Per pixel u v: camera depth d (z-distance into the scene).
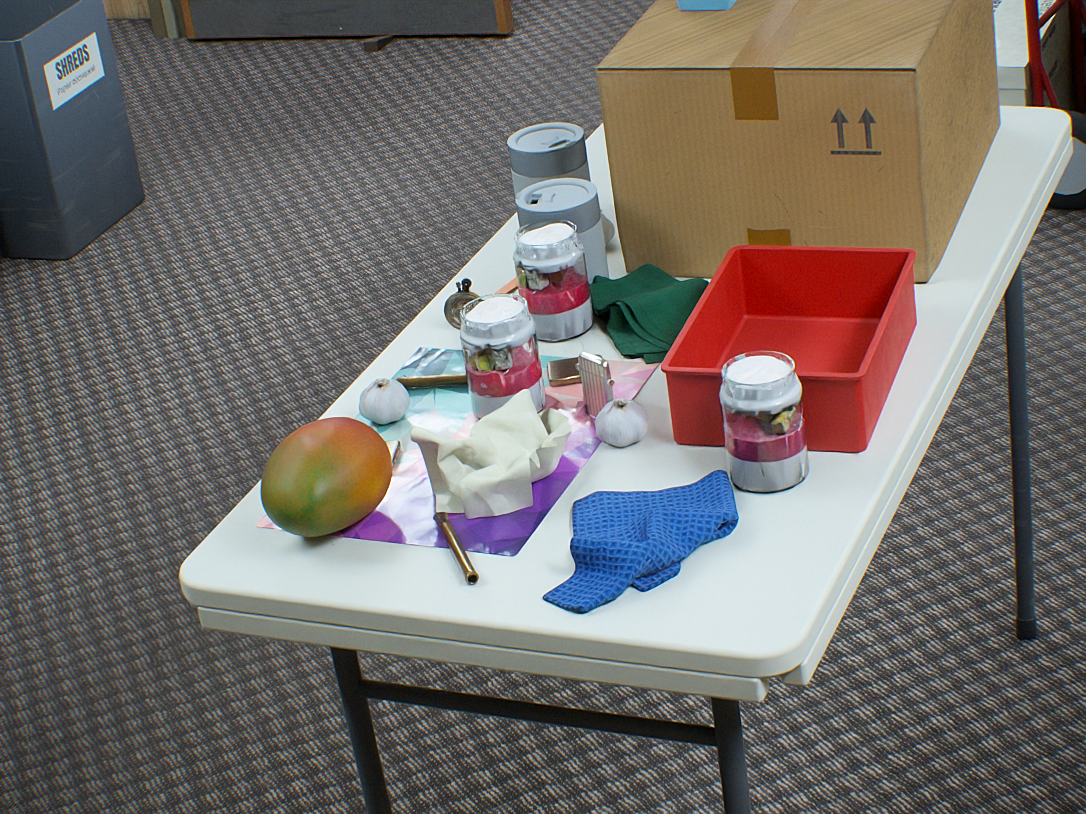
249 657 3.307
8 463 3.960
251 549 2.117
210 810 2.987
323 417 2.335
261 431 3.937
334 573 2.059
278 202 4.872
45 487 3.861
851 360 2.281
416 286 4.385
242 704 3.201
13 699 3.285
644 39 2.484
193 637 3.375
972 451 3.550
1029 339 3.855
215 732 3.147
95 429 4.031
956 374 2.300
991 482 3.459
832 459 2.120
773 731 2.980
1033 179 2.628
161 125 5.426
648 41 2.477
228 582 2.070
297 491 2.049
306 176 4.985
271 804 2.983
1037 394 3.682
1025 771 2.828
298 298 4.412
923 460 3.546
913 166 2.355
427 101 5.306
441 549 2.072
